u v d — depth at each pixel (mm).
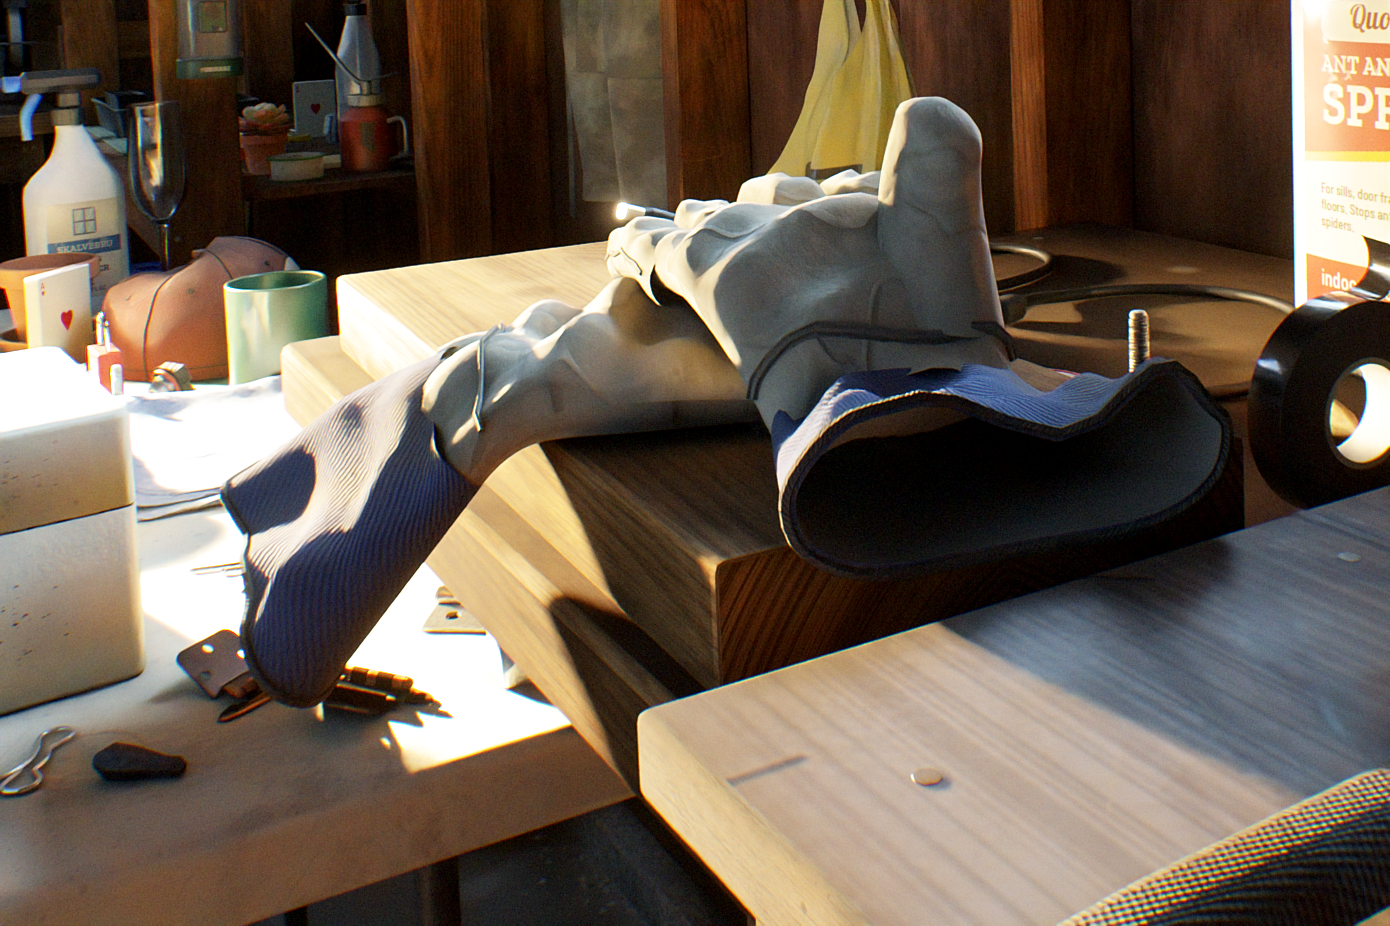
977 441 472
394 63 2734
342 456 523
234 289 1281
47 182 1614
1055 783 289
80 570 777
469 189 2046
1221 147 1101
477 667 794
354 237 3268
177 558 956
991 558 400
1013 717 314
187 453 1116
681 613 425
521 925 1795
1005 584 449
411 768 697
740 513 439
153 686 786
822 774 295
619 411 490
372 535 476
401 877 1898
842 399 402
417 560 481
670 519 436
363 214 3190
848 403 401
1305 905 239
